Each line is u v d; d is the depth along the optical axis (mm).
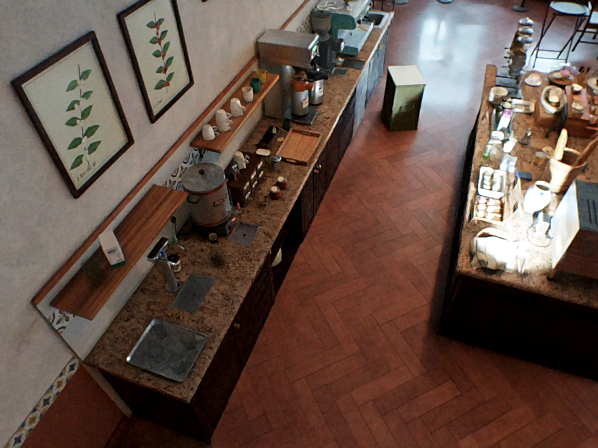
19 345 2061
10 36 1669
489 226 3166
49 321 2189
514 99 4319
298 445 3031
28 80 1763
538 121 3963
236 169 3219
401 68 5356
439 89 6215
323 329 3641
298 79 3878
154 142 2681
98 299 2169
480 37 7331
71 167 2102
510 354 3444
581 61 6715
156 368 2462
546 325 3074
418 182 4873
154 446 3040
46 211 2026
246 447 3027
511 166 3617
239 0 3257
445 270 4038
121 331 2627
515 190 3422
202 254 3026
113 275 2269
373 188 4816
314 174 3939
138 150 2553
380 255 4170
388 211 4570
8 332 1984
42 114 1881
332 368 3408
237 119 3231
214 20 2997
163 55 2562
